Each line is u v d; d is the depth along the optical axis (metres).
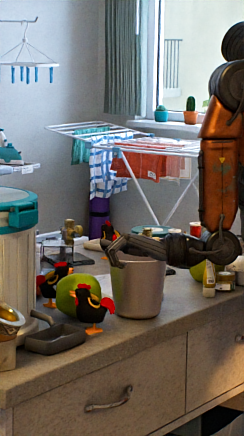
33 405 1.843
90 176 5.218
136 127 5.642
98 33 5.704
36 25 5.275
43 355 1.924
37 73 5.043
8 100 5.168
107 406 1.986
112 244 1.959
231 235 1.940
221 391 2.413
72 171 5.659
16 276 1.934
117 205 5.787
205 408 2.357
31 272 1.981
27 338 1.939
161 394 2.195
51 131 5.233
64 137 5.567
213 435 2.548
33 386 1.808
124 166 5.147
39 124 5.385
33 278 1.997
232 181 1.937
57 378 1.862
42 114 5.395
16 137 5.250
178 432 2.684
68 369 1.886
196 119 5.456
